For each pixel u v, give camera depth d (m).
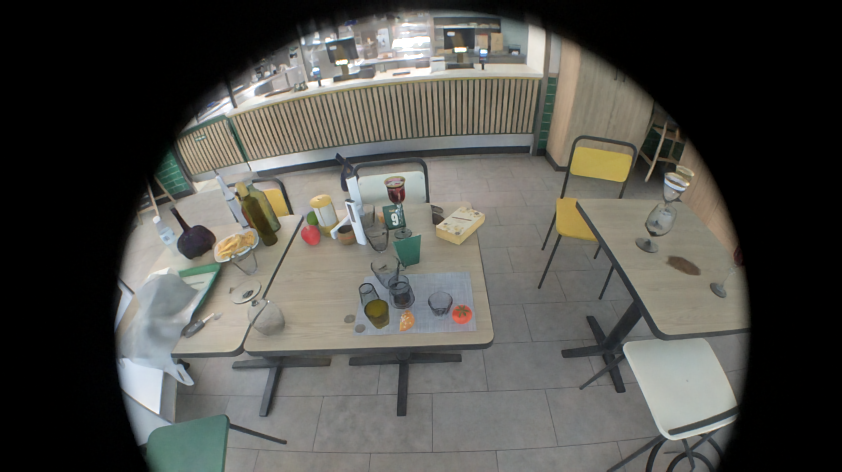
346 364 1.606
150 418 1.111
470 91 2.676
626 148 2.585
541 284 1.837
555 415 1.351
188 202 3.265
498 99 2.733
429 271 0.938
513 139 3.087
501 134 3.046
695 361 0.976
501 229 2.300
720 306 0.772
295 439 1.356
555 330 1.657
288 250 1.070
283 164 3.260
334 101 2.718
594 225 1.048
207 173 3.236
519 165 3.044
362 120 2.898
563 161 2.755
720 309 0.764
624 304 1.743
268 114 2.755
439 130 3.022
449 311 0.824
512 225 2.327
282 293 0.922
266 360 1.508
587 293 1.819
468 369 1.537
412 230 1.089
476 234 1.047
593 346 1.507
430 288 0.887
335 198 2.824
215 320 0.870
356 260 0.999
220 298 0.933
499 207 2.509
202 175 3.247
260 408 1.431
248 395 1.517
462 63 2.657
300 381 1.556
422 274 0.929
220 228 1.239
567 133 2.522
